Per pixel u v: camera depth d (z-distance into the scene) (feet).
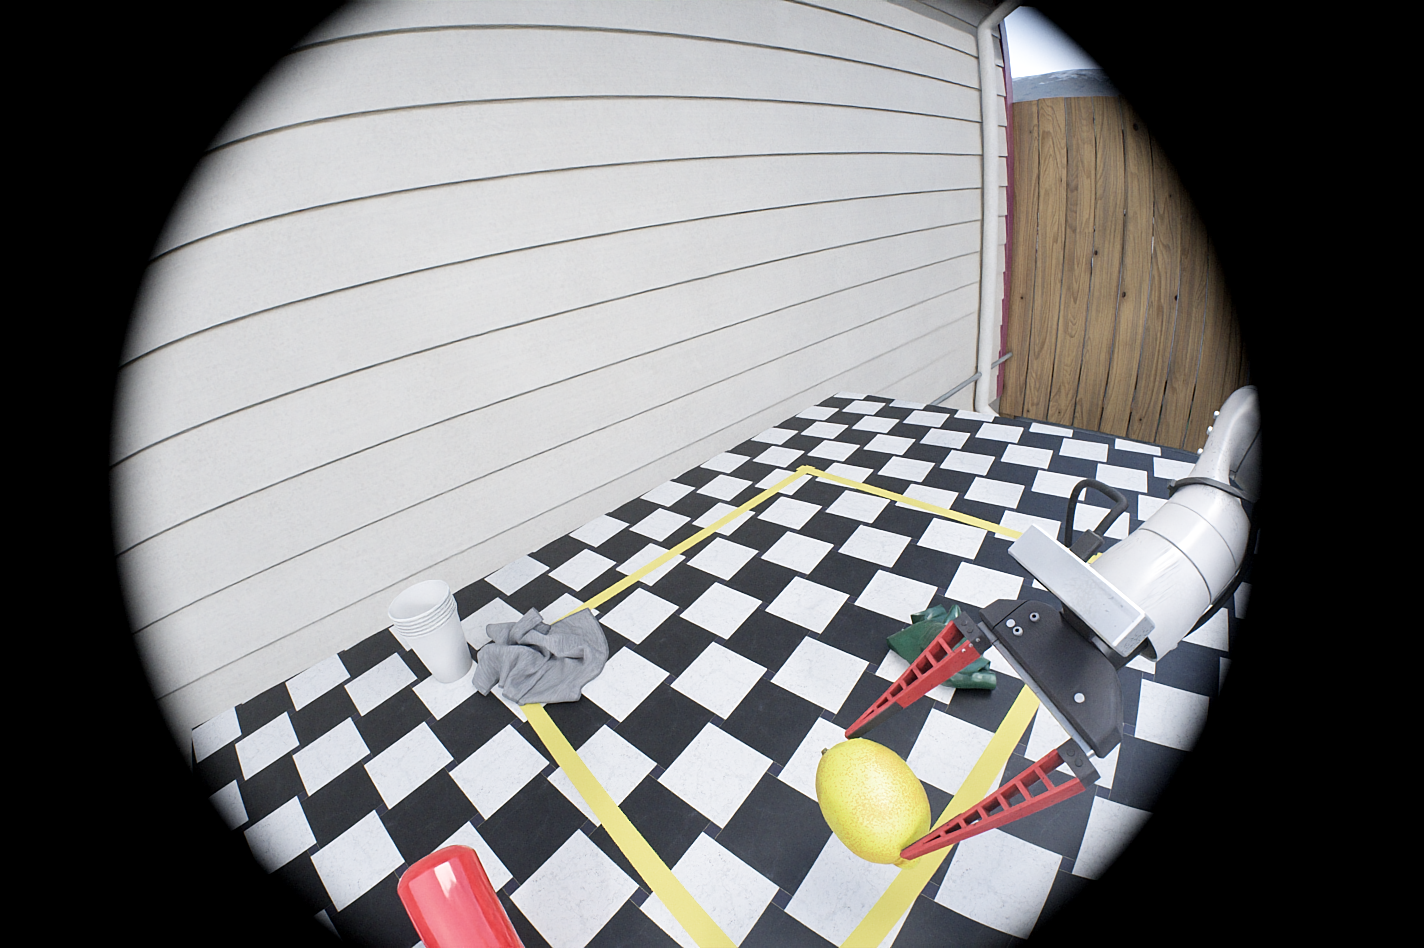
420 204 3.005
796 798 1.655
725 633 2.430
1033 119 7.345
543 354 3.775
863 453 3.907
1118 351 7.795
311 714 2.293
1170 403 7.393
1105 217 7.153
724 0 3.891
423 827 1.720
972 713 1.810
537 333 3.717
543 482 4.043
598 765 1.892
